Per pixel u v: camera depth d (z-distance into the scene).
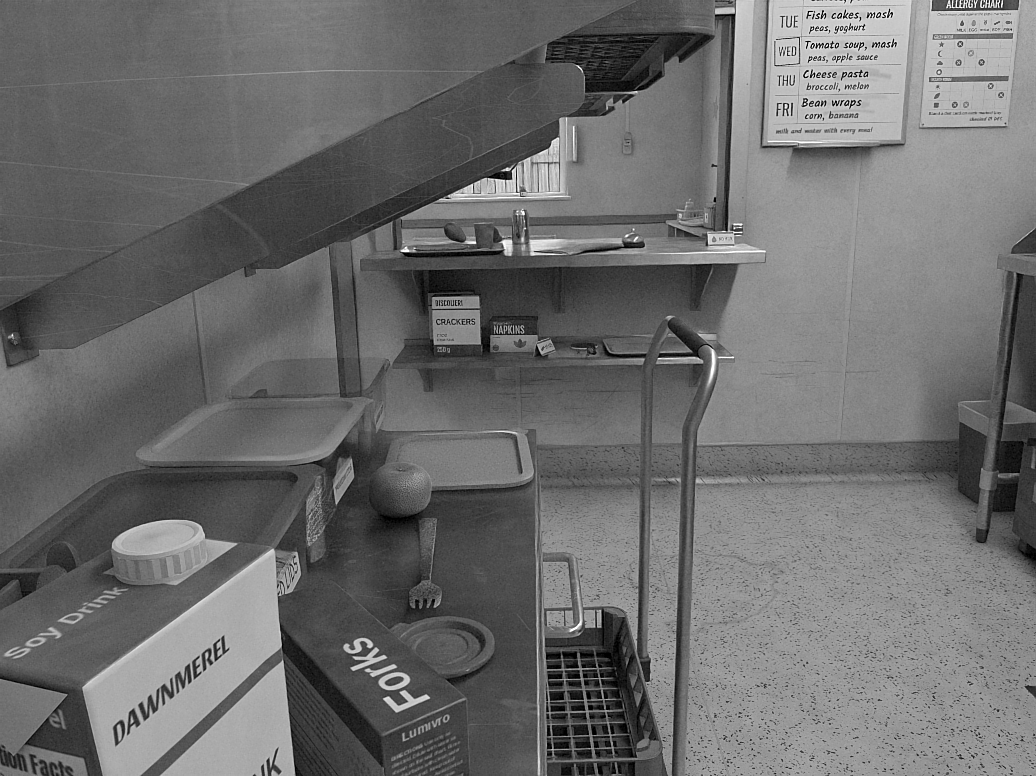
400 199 1.162
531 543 0.768
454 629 0.619
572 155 6.928
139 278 0.636
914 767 1.679
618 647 1.788
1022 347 3.107
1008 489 2.875
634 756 1.486
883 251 3.027
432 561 0.725
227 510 0.596
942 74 2.867
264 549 0.301
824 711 1.863
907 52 2.846
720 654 2.095
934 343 3.108
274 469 0.658
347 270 3.062
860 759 1.708
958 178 2.959
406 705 0.381
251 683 0.295
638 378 3.159
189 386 0.980
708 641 2.154
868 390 3.157
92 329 0.647
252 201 0.621
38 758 0.235
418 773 0.378
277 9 0.197
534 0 0.196
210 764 0.275
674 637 2.177
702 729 1.815
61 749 0.231
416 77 0.201
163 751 0.253
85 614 0.257
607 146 6.906
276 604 0.307
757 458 3.227
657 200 7.008
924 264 3.036
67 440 0.720
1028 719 1.813
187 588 0.273
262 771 0.305
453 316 2.897
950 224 2.999
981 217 2.991
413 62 0.200
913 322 3.090
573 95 0.599
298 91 0.202
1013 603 2.296
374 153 0.611
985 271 3.039
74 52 0.200
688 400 3.177
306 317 1.492
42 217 0.210
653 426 3.205
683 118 6.842
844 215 2.997
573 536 2.795
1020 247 2.948
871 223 3.003
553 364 2.843
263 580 0.298
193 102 0.203
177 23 0.198
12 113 0.204
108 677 0.229
